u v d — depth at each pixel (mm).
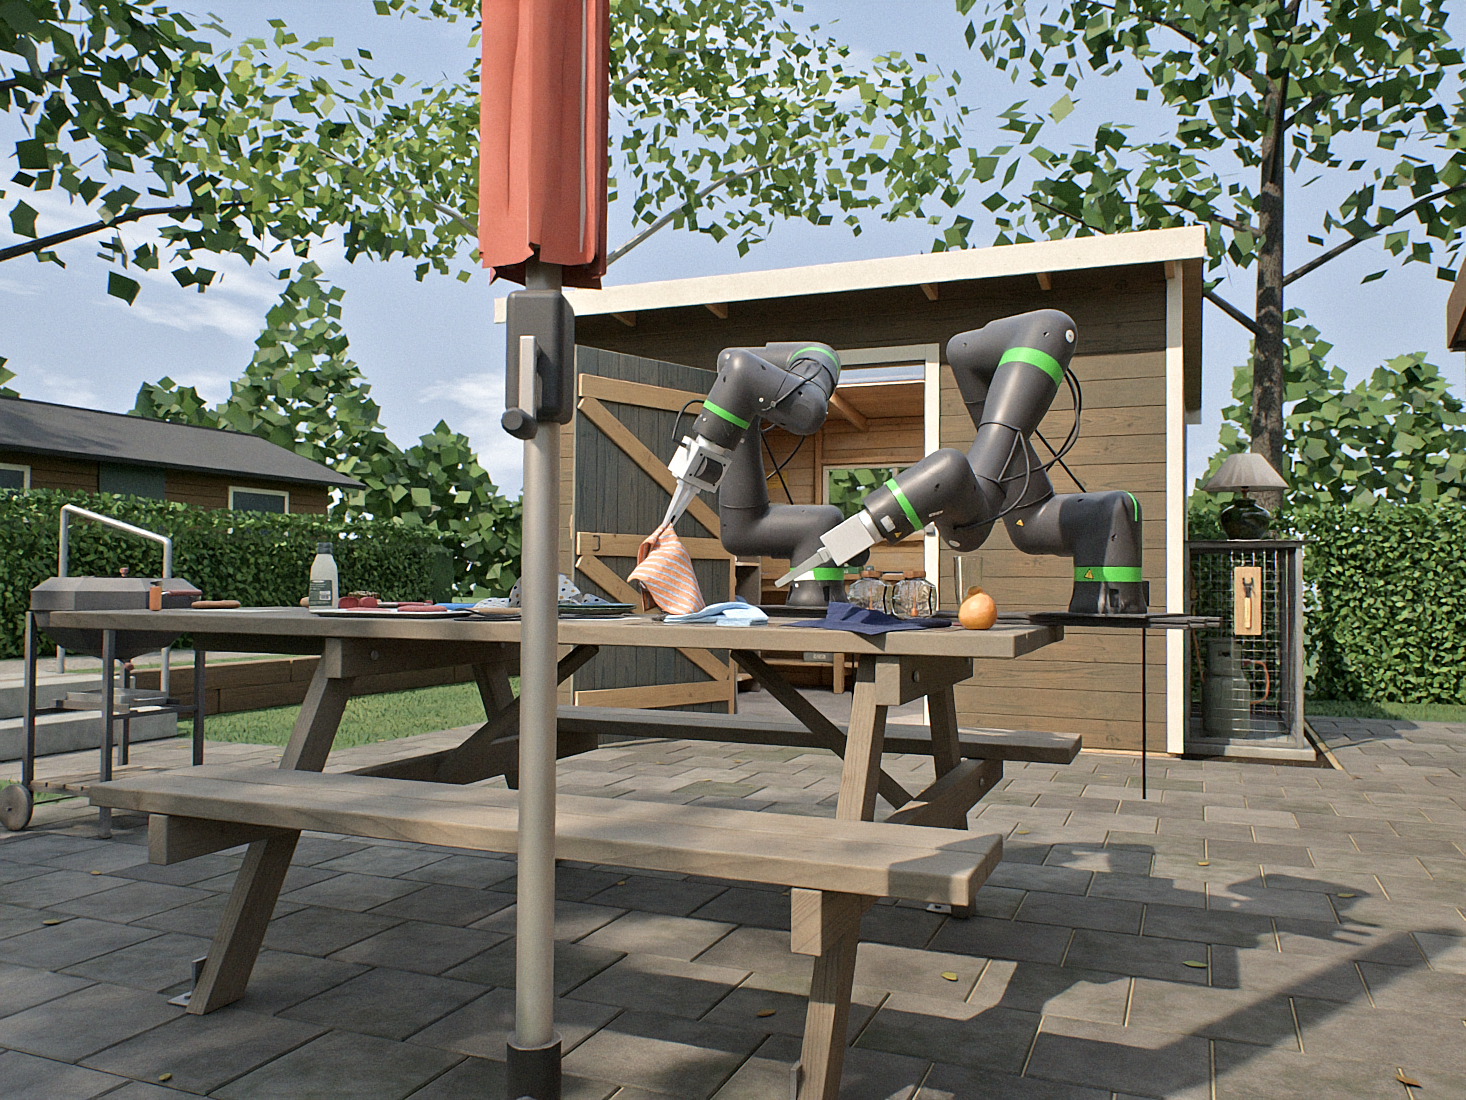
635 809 1910
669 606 2333
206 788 2069
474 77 9745
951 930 2726
